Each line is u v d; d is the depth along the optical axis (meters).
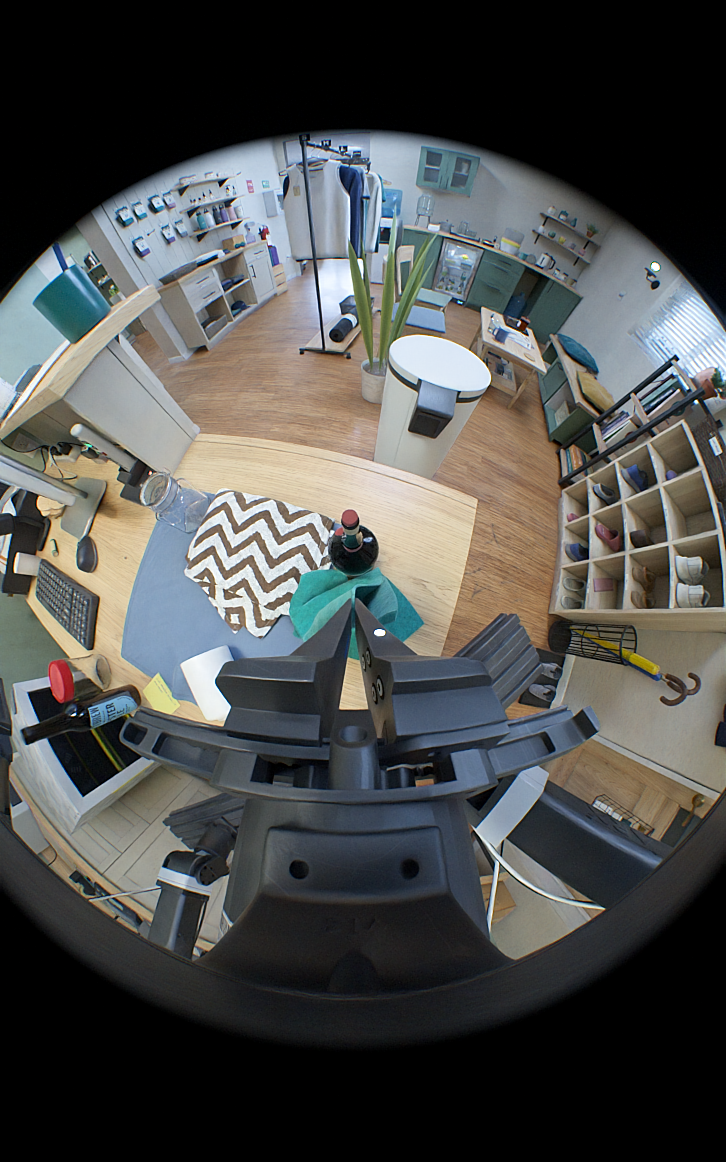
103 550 0.318
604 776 0.537
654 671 0.390
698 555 0.270
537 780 0.103
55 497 0.168
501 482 1.132
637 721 0.461
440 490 0.327
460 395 0.450
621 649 0.575
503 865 0.081
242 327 1.282
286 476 0.328
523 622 1.068
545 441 1.172
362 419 1.157
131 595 0.311
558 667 0.911
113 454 0.232
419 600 0.314
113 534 0.321
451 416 0.453
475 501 0.327
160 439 0.264
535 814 0.083
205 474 0.329
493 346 0.766
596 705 0.721
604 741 0.584
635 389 0.381
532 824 0.080
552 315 0.893
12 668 0.312
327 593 0.287
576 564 0.883
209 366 1.224
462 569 0.318
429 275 1.055
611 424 0.645
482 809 0.110
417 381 0.446
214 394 1.187
